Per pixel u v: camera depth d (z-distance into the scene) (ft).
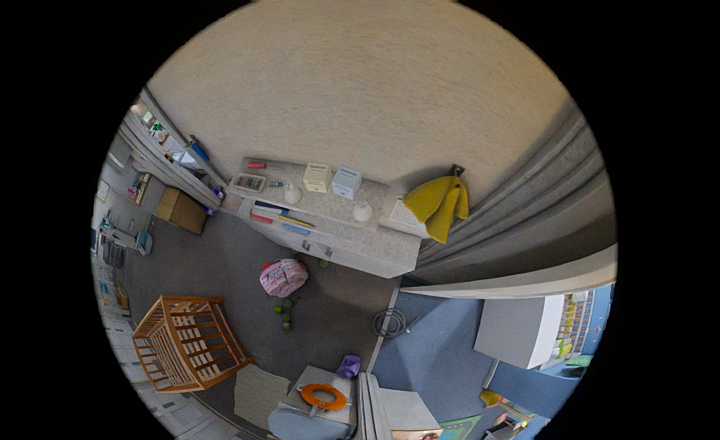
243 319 5.239
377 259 2.781
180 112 0.975
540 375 2.236
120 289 4.436
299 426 2.388
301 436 2.317
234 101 0.989
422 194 1.424
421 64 0.561
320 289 5.453
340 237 2.360
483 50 0.301
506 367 4.015
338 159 1.600
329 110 1.054
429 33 0.351
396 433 2.368
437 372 4.911
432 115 0.867
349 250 2.798
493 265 2.177
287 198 1.687
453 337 5.137
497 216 1.376
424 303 5.366
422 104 0.817
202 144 1.660
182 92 0.693
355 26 0.406
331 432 2.370
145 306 5.051
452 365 4.939
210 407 4.263
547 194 0.759
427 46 0.437
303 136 1.381
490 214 1.400
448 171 1.278
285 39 0.485
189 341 2.802
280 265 4.242
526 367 2.312
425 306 5.349
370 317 5.304
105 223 1.851
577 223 0.610
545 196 0.784
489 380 4.441
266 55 0.590
